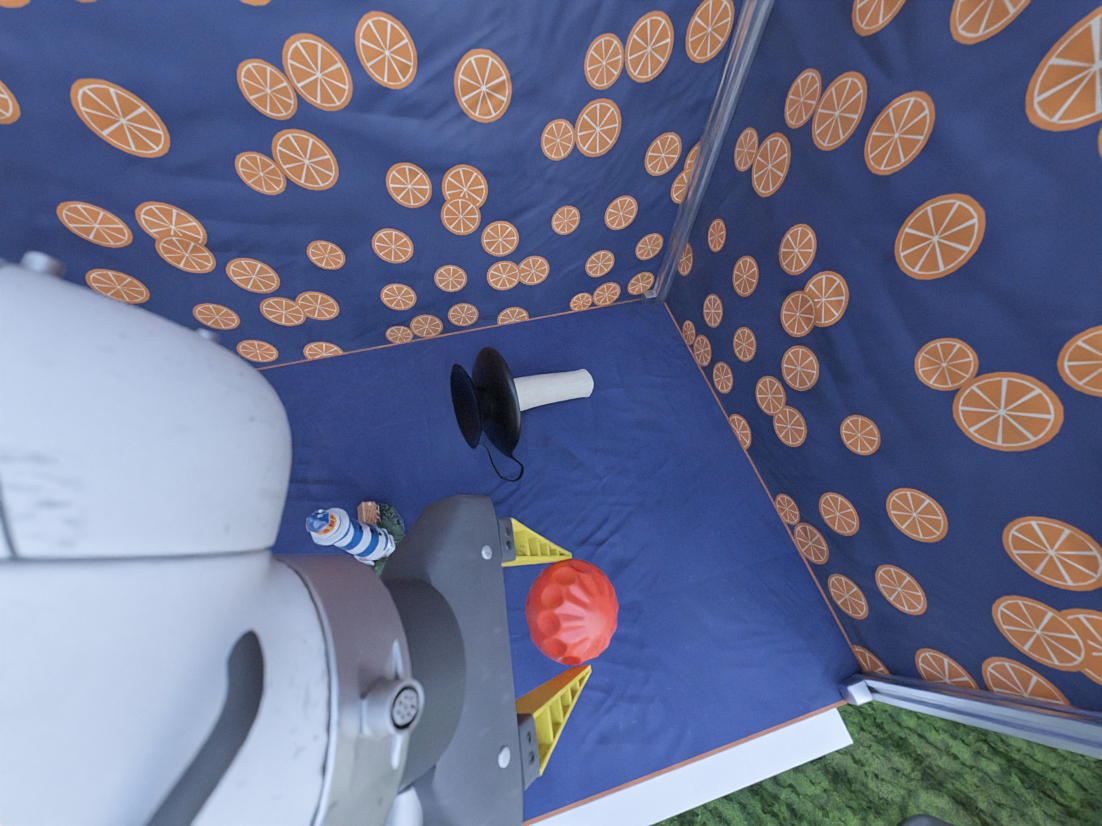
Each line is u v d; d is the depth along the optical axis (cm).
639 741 35.7
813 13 29.4
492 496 46.7
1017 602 25.1
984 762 107.0
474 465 48.6
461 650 11.5
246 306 46.0
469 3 29.0
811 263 34.6
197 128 31.1
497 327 59.9
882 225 28.0
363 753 7.5
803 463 41.1
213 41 27.3
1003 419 23.7
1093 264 18.9
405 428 50.9
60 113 28.3
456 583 13.9
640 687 37.8
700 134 42.4
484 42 31.1
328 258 43.5
